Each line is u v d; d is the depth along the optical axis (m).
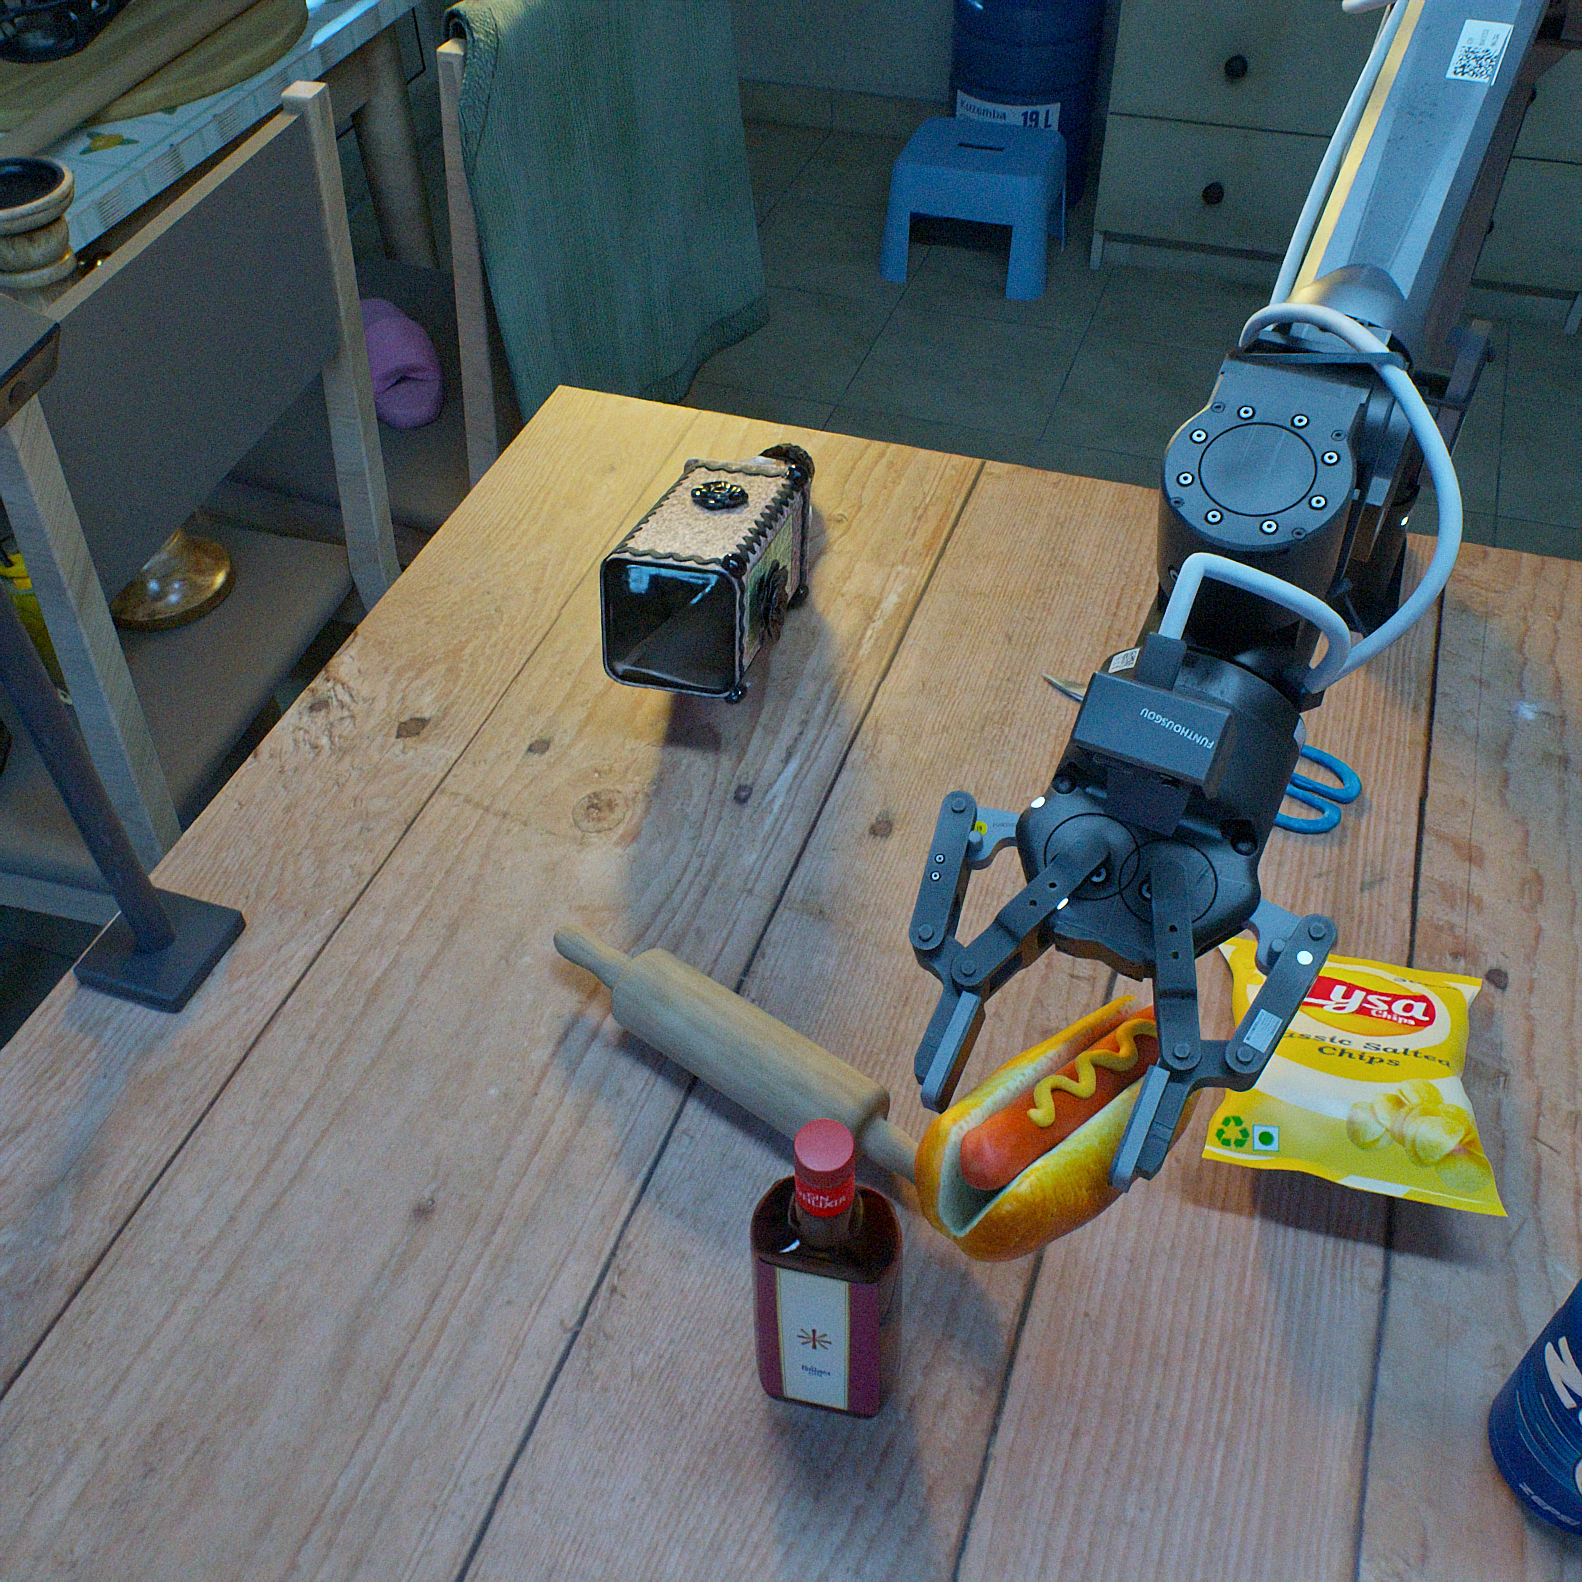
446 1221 0.684
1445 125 0.591
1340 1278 0.655
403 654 0.952
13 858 1.210
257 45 1.530
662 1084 0.730
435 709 0.916
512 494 1.066
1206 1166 0.693
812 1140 0.505
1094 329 2.605
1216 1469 0.602
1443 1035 0.699
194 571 1.403
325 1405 0.628
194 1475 0.611
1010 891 0.807
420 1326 0.650
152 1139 0.717
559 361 1.396
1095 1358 0.633
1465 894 0.798
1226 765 0.475
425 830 0.848
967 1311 0.649
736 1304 0.653
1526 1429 0.567
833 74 3.108
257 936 0.799
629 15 1.343
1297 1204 0.679
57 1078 0.742
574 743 0.893
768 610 0.849
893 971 0.773
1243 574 0.465
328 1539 0.593
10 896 1.270
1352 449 0.483
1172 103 2.489
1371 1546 0.582
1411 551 0.996
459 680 0.934
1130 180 2.596
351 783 0.875
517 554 1.019
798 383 2.512
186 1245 0.679
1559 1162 0.690
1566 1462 0.551
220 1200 0.694
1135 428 2.396
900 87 3.080
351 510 1.391
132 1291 0.665
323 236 1.194
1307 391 0.493
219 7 1.549
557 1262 0.669
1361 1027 0.695
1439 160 0.587
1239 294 2.672
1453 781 0.854
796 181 3.020
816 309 2.676
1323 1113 0.658
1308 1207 0.678
